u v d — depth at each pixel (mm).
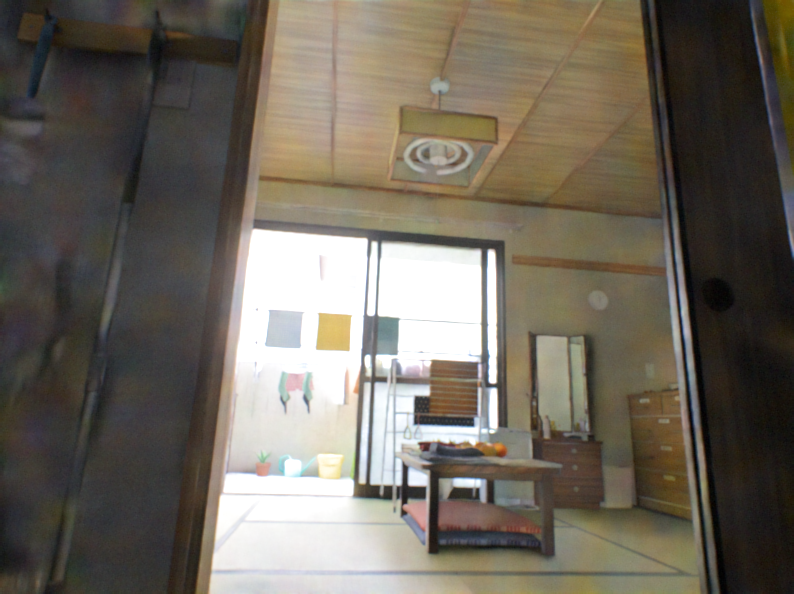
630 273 4103
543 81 2711
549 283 3998
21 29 967
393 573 1715
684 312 1060
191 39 1011
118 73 985
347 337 4722
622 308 4029
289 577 1625
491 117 2456
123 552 787
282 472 4761
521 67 2613
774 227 1132
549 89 2772
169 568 790
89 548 782
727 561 934
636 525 2819
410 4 2251
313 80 2776
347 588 1539
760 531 956
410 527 2412
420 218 3916
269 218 3821
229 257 920
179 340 877
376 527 2476
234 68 1021
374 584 1589
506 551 2092
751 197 1144
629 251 4165
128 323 872
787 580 940
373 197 3978
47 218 898
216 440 849
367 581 1616
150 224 920
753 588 928
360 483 3498
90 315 867
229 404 938
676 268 1109
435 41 2460
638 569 1893
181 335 879
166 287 896
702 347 1035
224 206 939
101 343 791
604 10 2241
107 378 846
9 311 851
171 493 816
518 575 1751
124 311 876
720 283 1076
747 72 1234
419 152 2634
